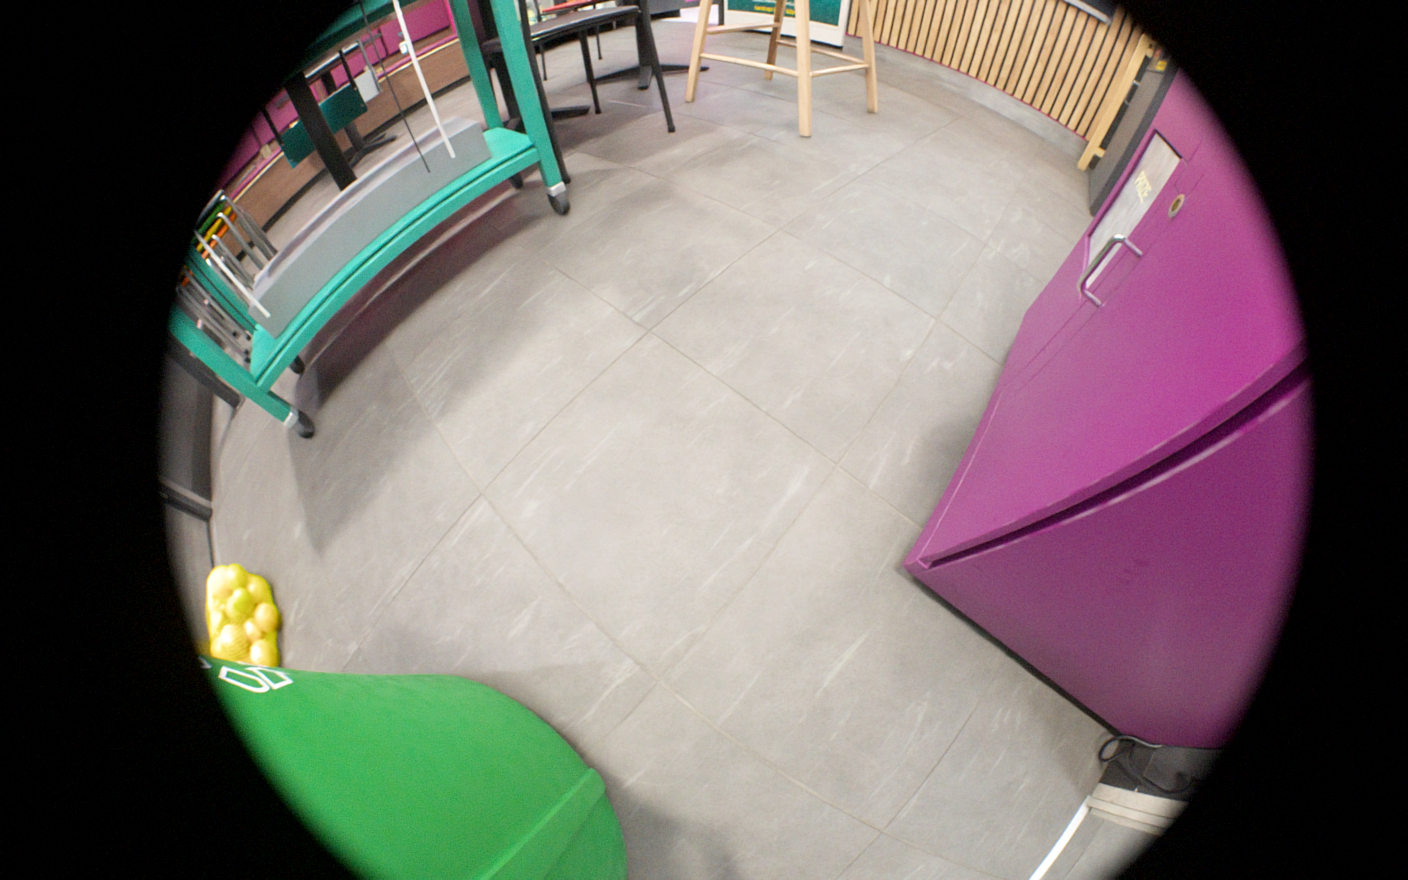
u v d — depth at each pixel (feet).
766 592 1.719
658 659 1.585
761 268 2.541
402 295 2.536
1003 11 3.149
